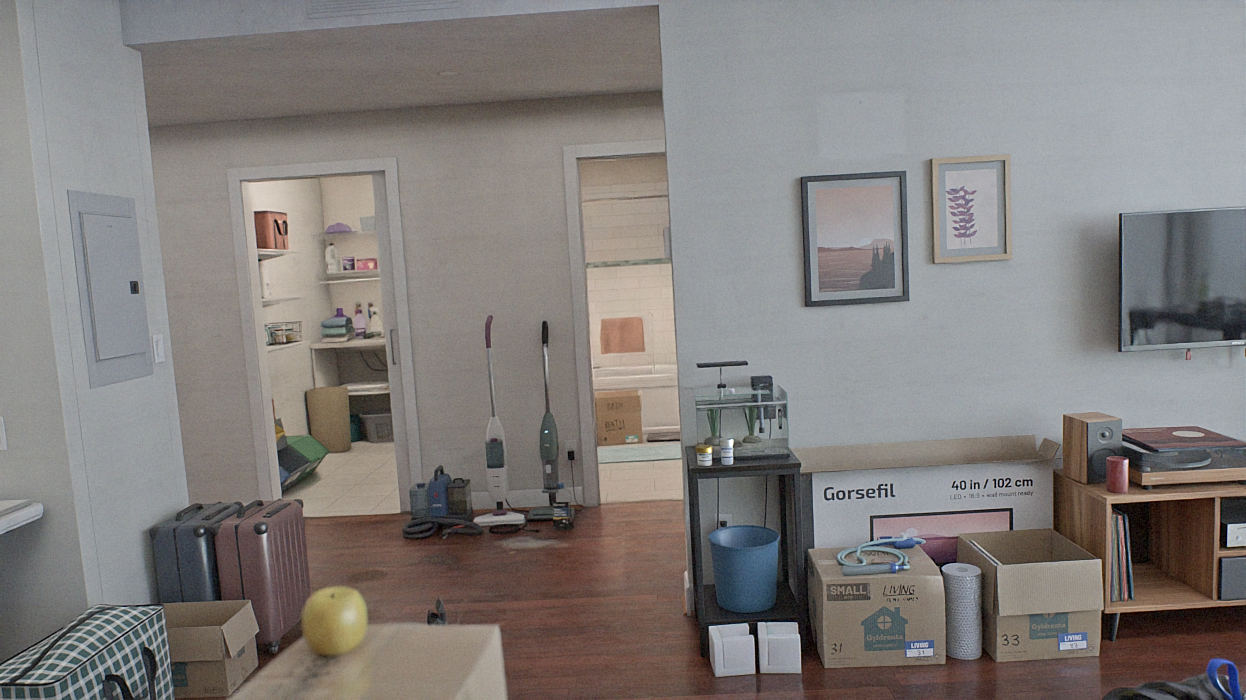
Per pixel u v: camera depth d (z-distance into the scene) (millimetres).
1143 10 3133
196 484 5089
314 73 3895
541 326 4939
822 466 3297
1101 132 3183
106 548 2982
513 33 3450
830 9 3162
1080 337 3263
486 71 4072
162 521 3341
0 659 2895
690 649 3086
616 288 7672
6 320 2771
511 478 5036
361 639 1016
